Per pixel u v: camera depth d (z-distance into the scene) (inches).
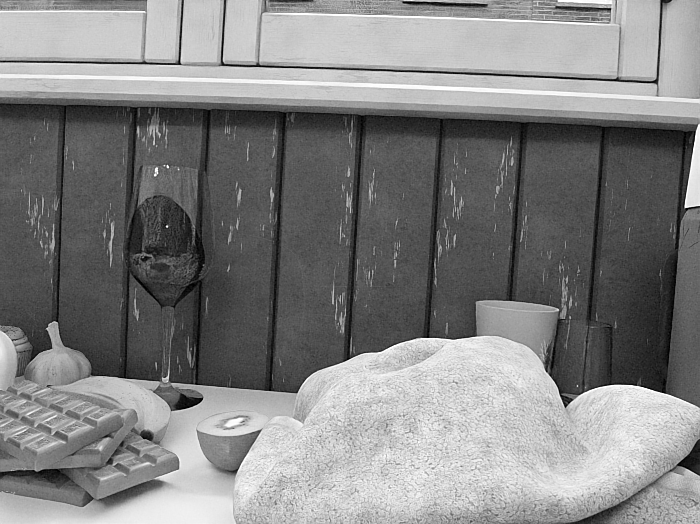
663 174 22.43
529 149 22.80
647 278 22.66
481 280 23.21
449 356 12.65
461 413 10.88
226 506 12.83
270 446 12.68
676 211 22.46
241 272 24.00
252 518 10.11
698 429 10.69
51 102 23.99
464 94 21.57
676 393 16.12
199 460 15.36
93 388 18.08
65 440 12.27
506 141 22.88
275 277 24.08
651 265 22.62
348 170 23.44
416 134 23.18
